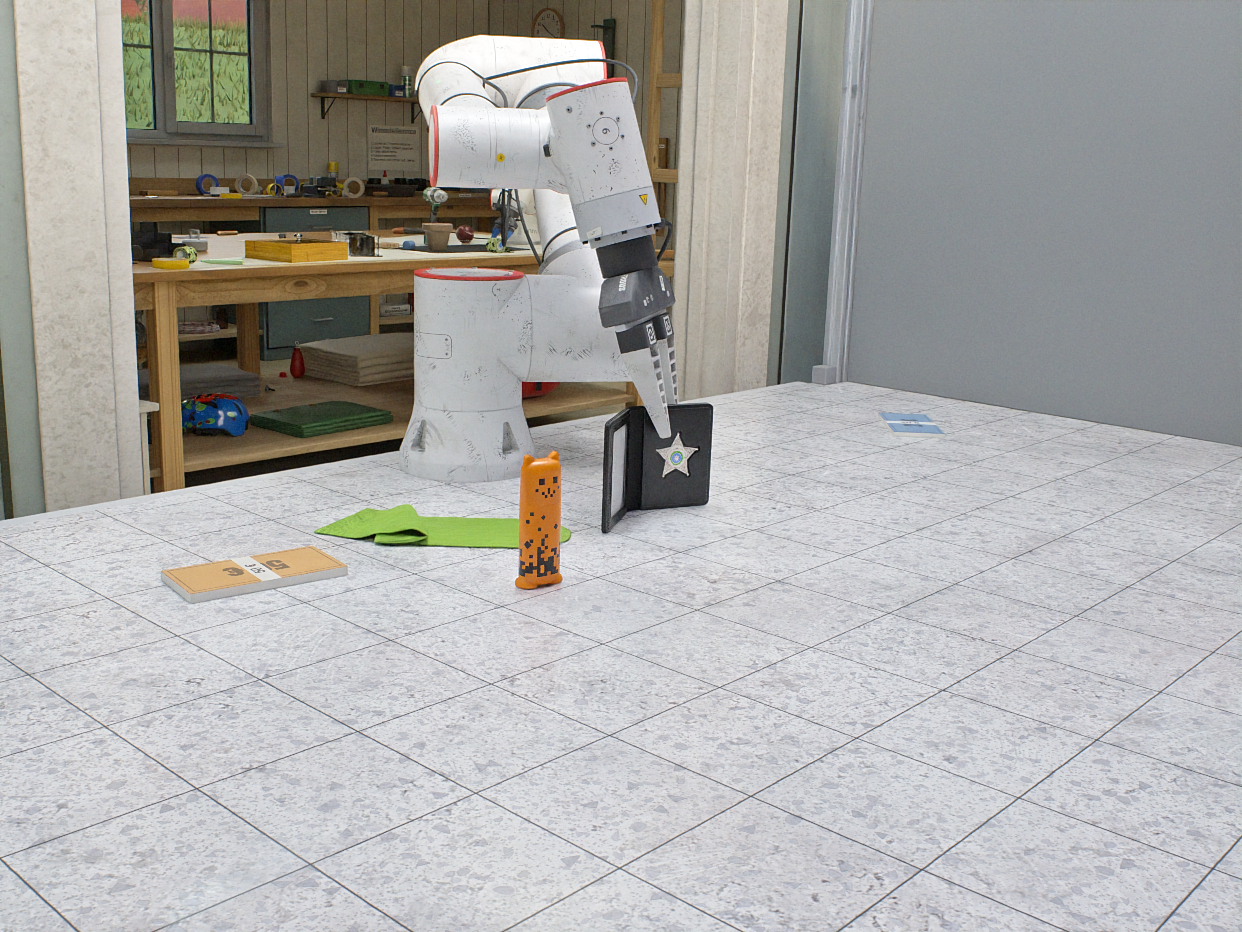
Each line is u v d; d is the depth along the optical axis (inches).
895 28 75.54
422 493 51.29
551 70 62.68
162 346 153.63
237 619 36.90
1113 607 40.47
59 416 55.07
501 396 53.67
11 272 52.73
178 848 24.70
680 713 31.66
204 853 24.56
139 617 36.76
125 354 56.94
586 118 46.08
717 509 50.42
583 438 62.35
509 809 26.70
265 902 23.04
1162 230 66.89
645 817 26.57
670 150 302.29
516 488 52.56
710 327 87.75
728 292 86.35
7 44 50.92
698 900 23.62
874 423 68.46
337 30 307.82
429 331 52.90
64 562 41.32
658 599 39.86
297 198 280.15
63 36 52.19
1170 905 23.85
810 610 39.32
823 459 59.64
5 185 51.91
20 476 54.57
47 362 54.26
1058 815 27.16
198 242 179.04
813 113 89.44
